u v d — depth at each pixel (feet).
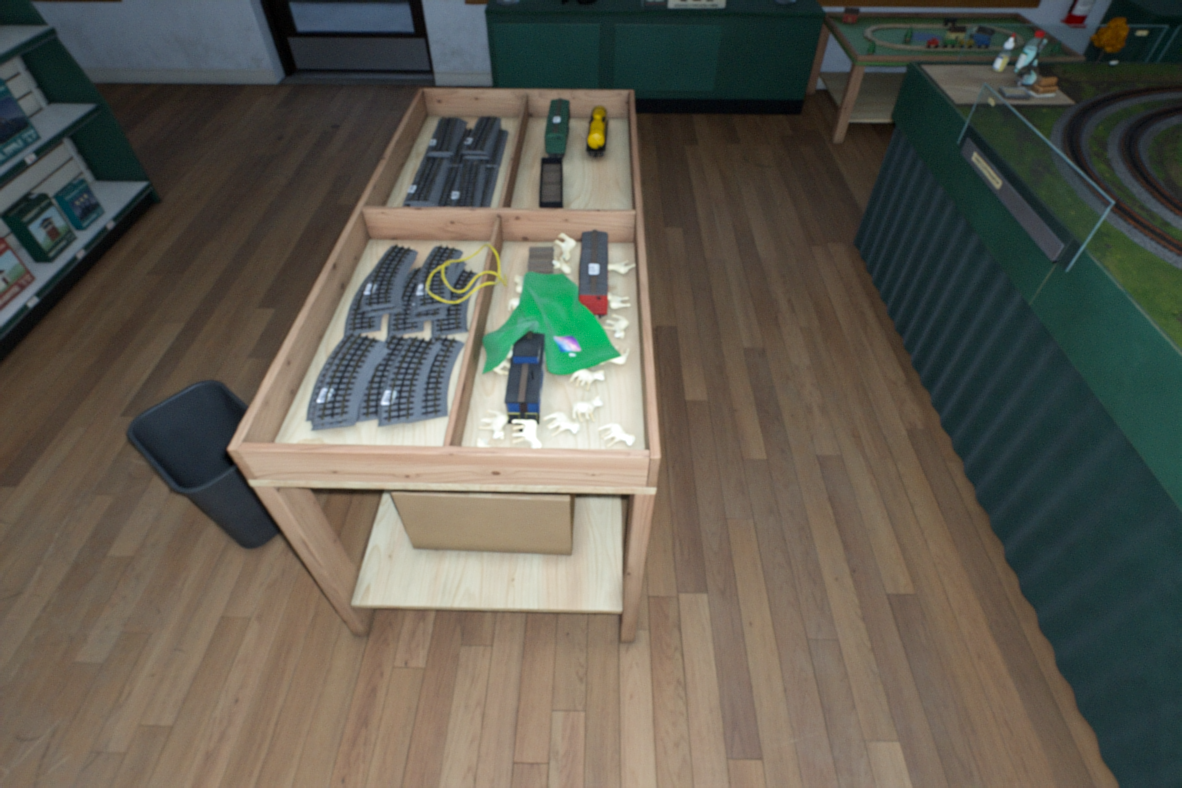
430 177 6.042
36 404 7.354
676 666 5.285
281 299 8.721
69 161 9.702
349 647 5.396
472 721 4.991
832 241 9.704
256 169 11.316
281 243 9.676
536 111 7.229
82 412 7.267
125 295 8.782
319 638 5.452
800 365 7.801
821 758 4.810
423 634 5.475
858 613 5.603
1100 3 12.568
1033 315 5.559
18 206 8.296
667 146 11.936
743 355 7.927
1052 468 5.279
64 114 9.050
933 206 7.244
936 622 5.546
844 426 7.113
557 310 4.613
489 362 4.358
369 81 14.157
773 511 6.337
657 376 7.668
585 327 4.591
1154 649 4.304
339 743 4.883
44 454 6.844
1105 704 4.691
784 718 5.006
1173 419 4.102
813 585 5.786
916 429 7.081
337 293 4.852
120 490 6.517
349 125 12.585
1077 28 12.903
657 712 5.037
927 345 7.305
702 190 10.787
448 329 4.614
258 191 10.774
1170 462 4.118
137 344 8.075
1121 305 4.525
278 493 3.871
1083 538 4.918
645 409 3.876
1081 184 5.598
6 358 7.898
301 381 4.285
